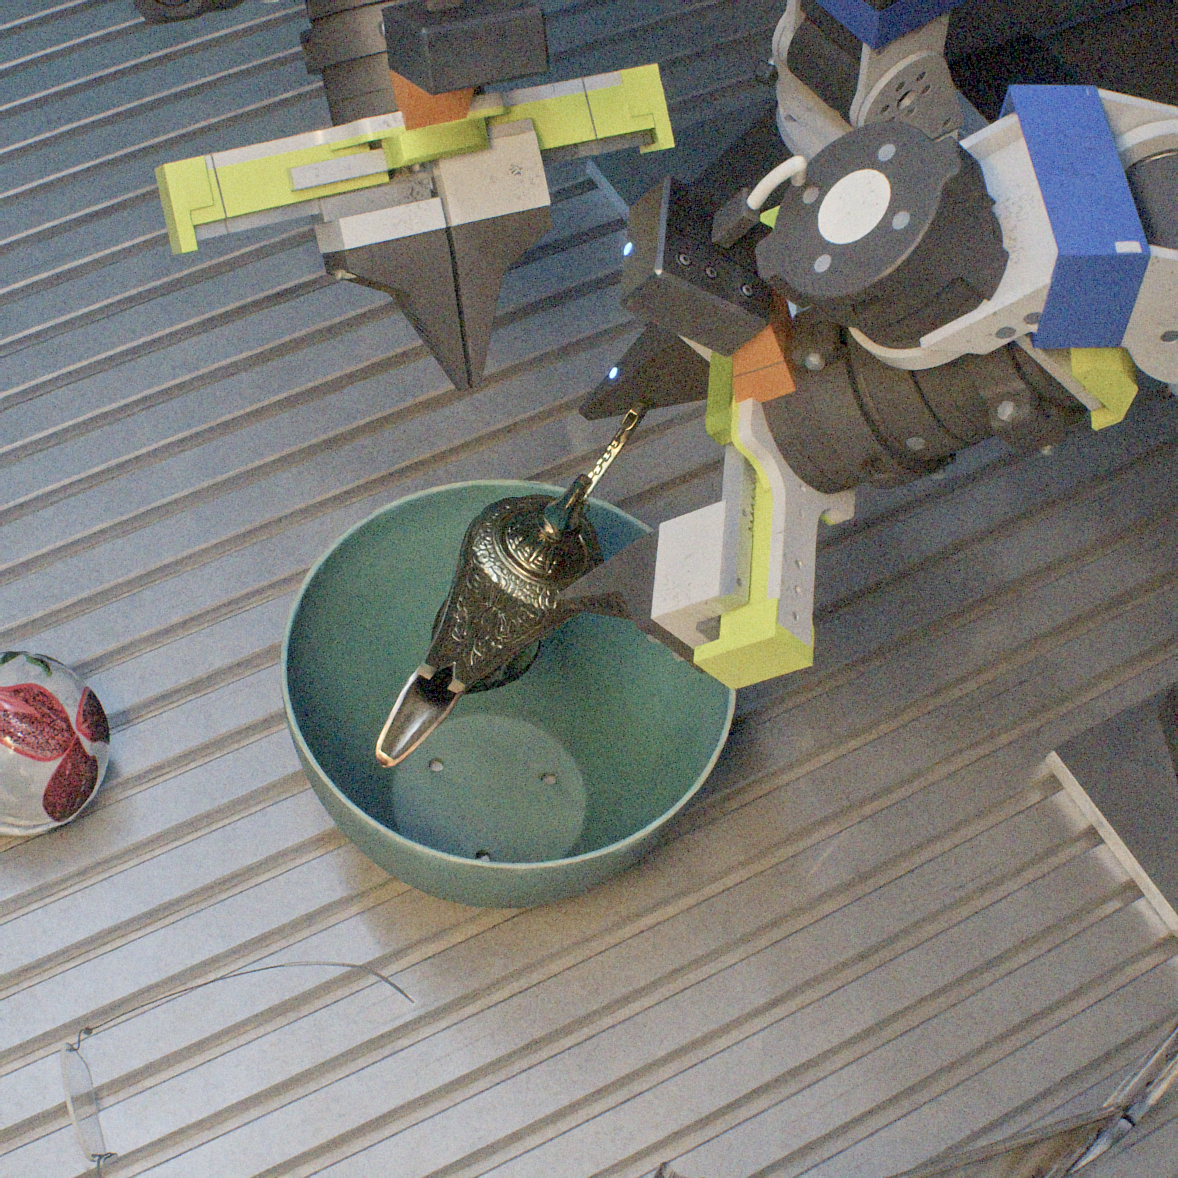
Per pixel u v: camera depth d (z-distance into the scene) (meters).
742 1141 0.940
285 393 1.134
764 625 0.728
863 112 1.081
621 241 1.216
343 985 0.971
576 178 1.239
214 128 1.241
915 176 0.664
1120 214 0.654
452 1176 0.929
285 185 0.791
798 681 1.072
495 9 0.717
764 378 0.743
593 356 1.169
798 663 0.736
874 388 0.731
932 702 1.088
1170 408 1.195
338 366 1.147
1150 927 1.017
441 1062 0.945
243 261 1.190
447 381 1.149
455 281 0.815
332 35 0.780
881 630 1.093
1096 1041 0.982
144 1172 0.902
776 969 0.987
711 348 0.718
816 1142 0.944
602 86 0.826
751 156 1.227
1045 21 2.731
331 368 1.146
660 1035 0.963
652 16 1.322
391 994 0.960
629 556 0.780
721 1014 0.972
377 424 1.137
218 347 1.146
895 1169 0.939
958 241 0.662
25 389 1.121
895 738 1.060
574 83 0.822
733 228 0.700
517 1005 0.964
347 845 0.998
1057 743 1.068
